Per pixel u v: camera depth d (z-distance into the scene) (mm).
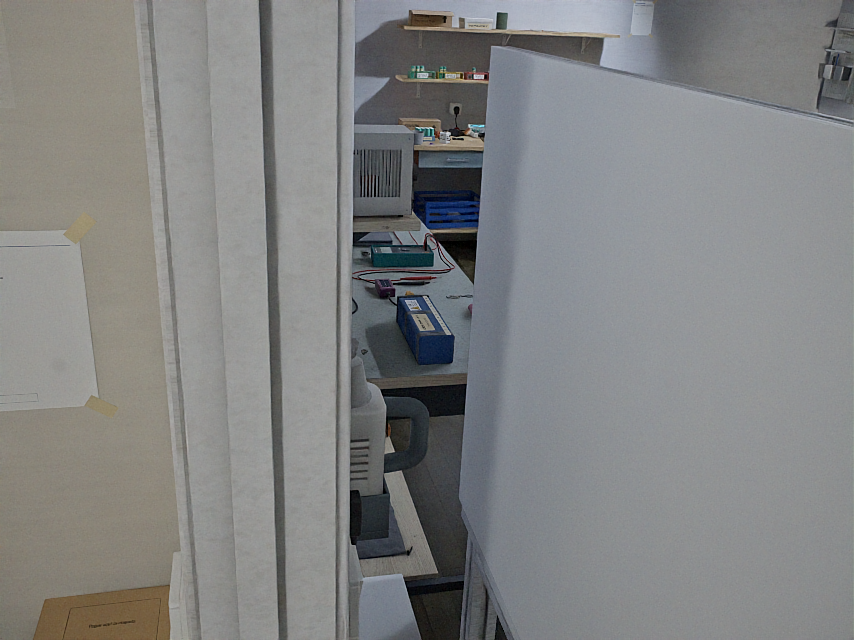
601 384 706
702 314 544
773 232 468
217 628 592
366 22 4903
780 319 465
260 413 520
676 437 585
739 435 509
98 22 778
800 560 456
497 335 996
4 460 926
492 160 987
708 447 544
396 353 1853
